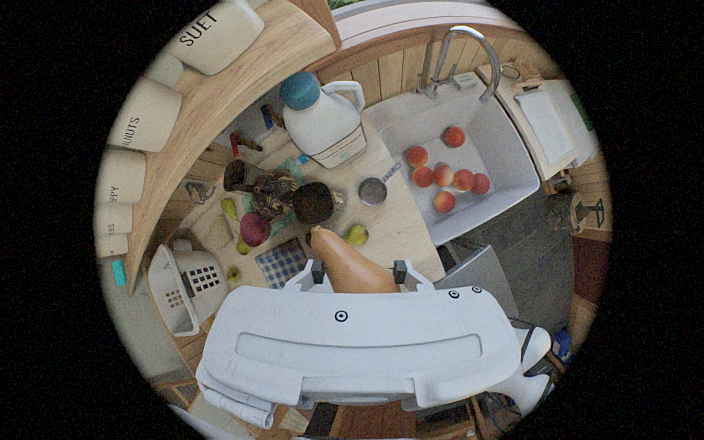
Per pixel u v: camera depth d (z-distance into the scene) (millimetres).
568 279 1003
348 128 335
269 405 53
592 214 607
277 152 558
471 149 765
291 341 79
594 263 603
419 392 52
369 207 506
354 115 325
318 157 394
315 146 340
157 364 332
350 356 74
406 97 533
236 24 75
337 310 98
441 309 93
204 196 545
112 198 110
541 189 1093
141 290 474
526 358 224
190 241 701
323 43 102
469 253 1300
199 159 402
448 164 799
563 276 1031
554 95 349
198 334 705
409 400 65
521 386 168
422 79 495
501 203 549
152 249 625
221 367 57
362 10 272
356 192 511
